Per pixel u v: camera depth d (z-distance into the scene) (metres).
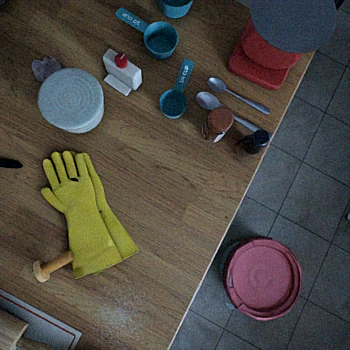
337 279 1.557
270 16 0.539
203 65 0.701
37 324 0.592
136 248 0.627
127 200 0.642
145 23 0.664
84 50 0.687
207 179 0.661
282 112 0.697
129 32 0.701
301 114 1.681
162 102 0.671
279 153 1.638
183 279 0.626
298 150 1.648
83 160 0.636
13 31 0.682
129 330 0.604
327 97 1.708
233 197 0.659
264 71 0.685
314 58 1.739
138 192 0.647
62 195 0.623
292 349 1.490
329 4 0.551
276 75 0.686
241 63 0.684
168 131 0.672
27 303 0.599
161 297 0.618
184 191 0.654
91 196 0.628
